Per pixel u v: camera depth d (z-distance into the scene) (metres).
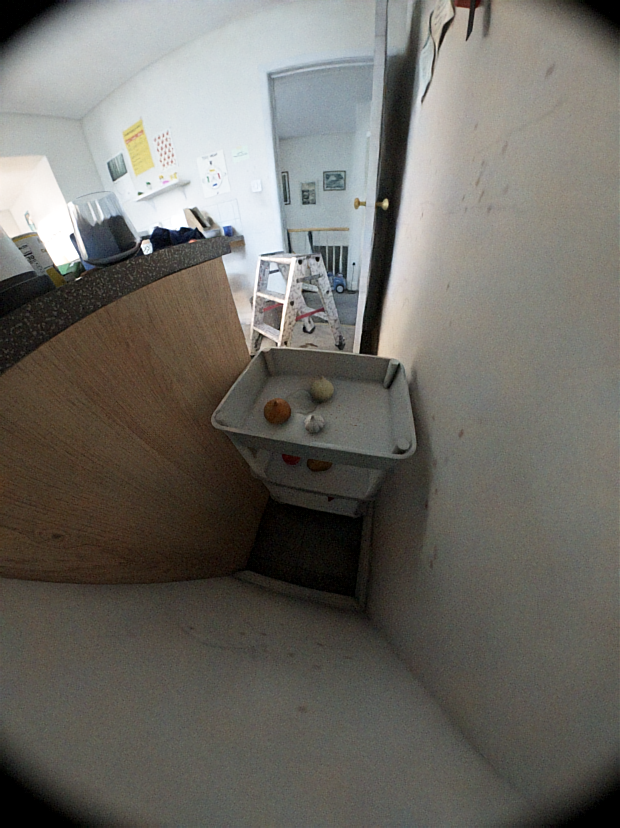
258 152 0.908
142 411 0.245
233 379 0.478
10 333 0.084
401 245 0.688
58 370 0.131
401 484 0.429
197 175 1.025
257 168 0.994
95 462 0.179
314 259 1.002
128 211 1.210
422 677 0.140
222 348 0.414
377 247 1.313
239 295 1.856
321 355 0.498
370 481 0.585
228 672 0.121
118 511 0.207
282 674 0.140
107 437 0.194
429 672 0.135
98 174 0.898
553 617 0.060
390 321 0.869
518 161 0.095
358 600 0.507
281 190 1.134
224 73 0.493
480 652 0.095
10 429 0.092
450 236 0.263
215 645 0.159
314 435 0.414
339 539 0.724
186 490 0.349
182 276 0.266
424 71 0.211
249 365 0.459
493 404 0.169
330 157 2.062
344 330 1.905
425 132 0.312
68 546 0.136
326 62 0.458
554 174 0.068
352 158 2.030
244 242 1.435
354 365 0.498
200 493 0.393
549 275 0.098
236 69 0.481
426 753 0.050
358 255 2.494
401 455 0.289
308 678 0.140
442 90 0.178
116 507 0.205
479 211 0.174
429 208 0.352
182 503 0.338
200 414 0.376
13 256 0.086
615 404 0.059
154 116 0.645
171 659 0.109
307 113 1.322
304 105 1.173
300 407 0.469
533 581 0.083
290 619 0.313
